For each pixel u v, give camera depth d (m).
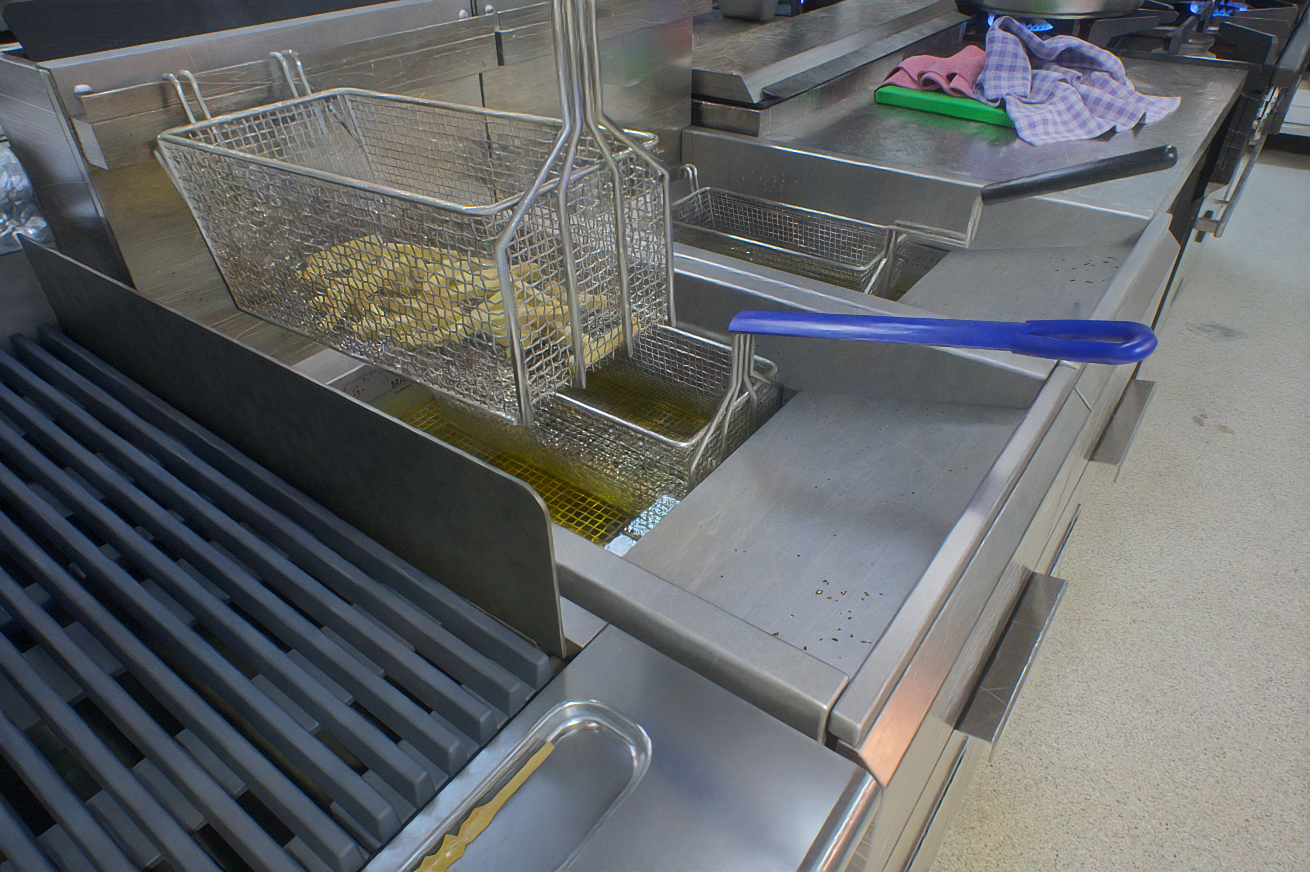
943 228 1.023
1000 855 1.231
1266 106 1.542
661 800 0.373
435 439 0.409
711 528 0.602
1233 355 2.394
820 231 1.127
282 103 0.645
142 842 0.363
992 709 0.614
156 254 0.662
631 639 0.448
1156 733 1.394
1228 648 1.536
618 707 0.413
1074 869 1.213
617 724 0.414
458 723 0.410
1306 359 2.370
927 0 1.625
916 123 1.207
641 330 0.566
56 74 0.566
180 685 0.404
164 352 0.571
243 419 0.544
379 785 0.388
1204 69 1.457
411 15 0.770
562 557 0.477
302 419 0.488
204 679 0.428
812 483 0.624
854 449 0.654
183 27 0.666
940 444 0.631
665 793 0.375
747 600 0.520
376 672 0.436
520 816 0.381
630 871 0.347
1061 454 0.599
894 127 1.192
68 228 0.681
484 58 0.818
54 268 0.625
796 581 0.525
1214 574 1.690
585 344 0.521
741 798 0.373
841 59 1.310
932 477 0.593
